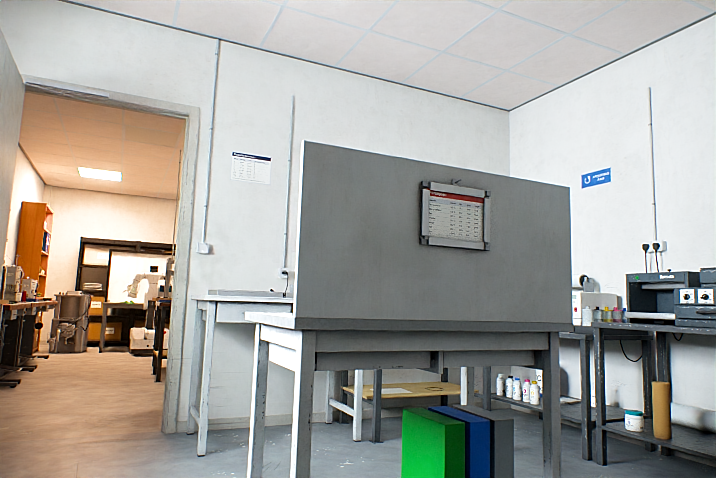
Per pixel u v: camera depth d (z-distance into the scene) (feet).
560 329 5.332
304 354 4.210
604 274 11.983
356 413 10.365
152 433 10.430
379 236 4.515
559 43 11.440
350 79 13.228
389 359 4.729
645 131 11.333
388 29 11.099
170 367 10.618
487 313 4.948
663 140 10.930
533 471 8.817
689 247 10.236
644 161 11.293
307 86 12.676
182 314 10.821
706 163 10.072
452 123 14.530
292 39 11.660
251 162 11.848
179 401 10.670
